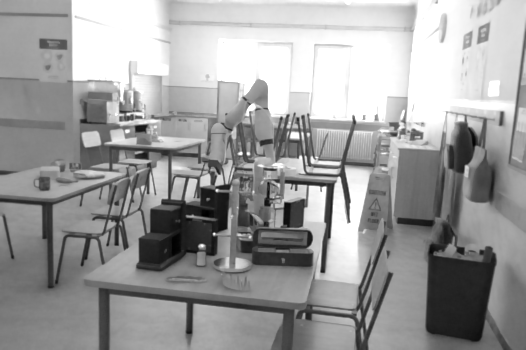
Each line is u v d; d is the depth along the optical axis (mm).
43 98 7722
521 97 3146
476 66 4473
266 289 1931
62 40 7540
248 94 2851
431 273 3240
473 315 3186
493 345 3185
